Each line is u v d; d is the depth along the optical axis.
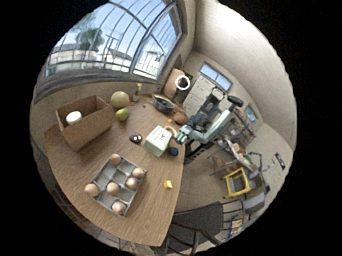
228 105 1.741
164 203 0.162
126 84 0.585
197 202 0.650
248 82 1.044
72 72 0.129
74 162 0.108
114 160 0.182
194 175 1.112
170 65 1.178
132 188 0.146
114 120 0.282
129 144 0.312
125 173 0.187
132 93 0.768
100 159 0.189
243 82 1.283
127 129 0.375
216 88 1.674
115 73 0.473
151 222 0.086
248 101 1.588
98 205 0.064
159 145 0.308
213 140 0.815
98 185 0.108
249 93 1.406
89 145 0.195
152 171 0.259
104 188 0.112
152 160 0.302
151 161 0.296
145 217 0.098
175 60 1.198
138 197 0.153
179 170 0.311
